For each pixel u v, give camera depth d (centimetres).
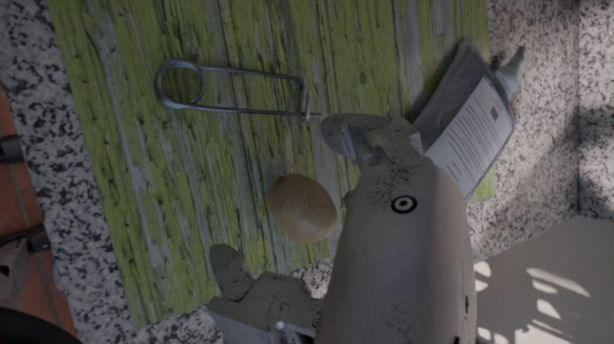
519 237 40.3
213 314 14.1
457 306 10.0
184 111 22.0
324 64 26.3
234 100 23.4
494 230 38.0
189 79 22.0
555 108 41.0
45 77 18.7
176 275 22.8
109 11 19.7
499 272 60.1
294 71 25.2
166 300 22.6
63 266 20.0
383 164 14.6
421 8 30.1
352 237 11.3
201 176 22.9
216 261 17.0
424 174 12.2
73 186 19.8
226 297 14.4
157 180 21.7
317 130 26.5
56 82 19.0
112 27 19.8
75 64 19.2
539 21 38.0
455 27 32.2
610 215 42.6
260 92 24.2
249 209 24.6
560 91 41.2
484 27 33.9
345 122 19.1
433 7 30.7
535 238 53.3
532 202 40.8
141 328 22.2
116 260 21.2
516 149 38.4
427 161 13.8
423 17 30.3
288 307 13.0
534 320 56.4
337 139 19.9
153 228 21.8
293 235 22.7
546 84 39.7
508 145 37.7
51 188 19.3
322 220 21.9
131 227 21.3
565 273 50.6
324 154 27.0
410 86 30.4
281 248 26.1
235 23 22.9
